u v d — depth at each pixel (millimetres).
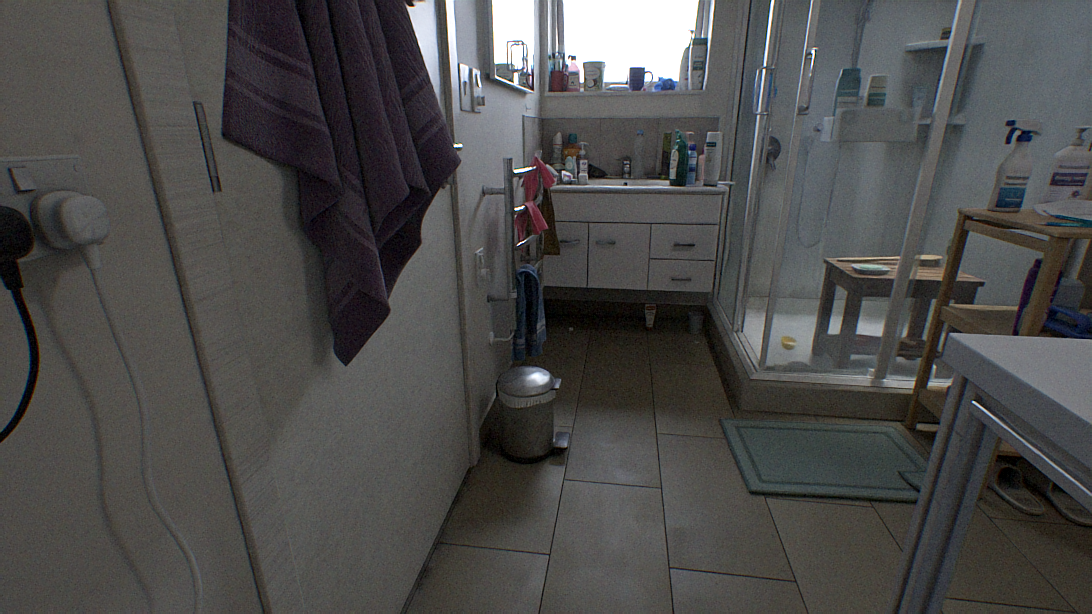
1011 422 481
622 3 2630
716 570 1261
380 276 743
